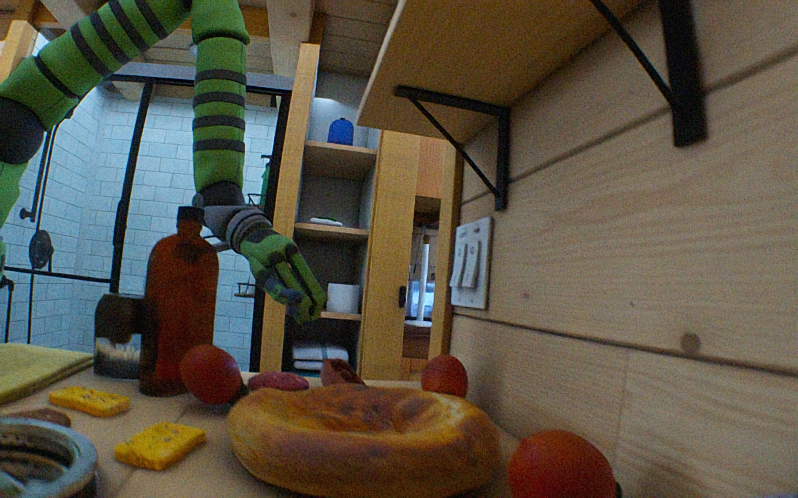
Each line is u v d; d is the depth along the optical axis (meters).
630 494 0.244
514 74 0.415
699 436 0.202
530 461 0.203
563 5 0.293
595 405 0.297
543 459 0.200
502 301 0.475
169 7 0.533
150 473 0.237
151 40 0.555
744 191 0.193
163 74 1.289
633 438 0.253
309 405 0.366
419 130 0.604
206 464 0.268
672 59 0.239
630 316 0.276
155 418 0.338
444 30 0.351
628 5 0.277
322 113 1.857
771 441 0.159
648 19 0.268
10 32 1.115
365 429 0.351
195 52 1.660
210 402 0.382
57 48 0.487
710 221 0.216
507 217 0.485
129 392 0.395
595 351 0.308
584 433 0.304
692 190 0.230
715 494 0.183
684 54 0.229
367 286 1.397
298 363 1.402
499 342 0.470
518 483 0.204
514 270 0.456
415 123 0.579
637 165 0.281
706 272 0.216
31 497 0.146
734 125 0.200
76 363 0.431
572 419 0.322
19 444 0.212
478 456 0.260
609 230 0.308
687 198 0.234
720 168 0.210
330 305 1.443
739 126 0.197
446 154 0.688
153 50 1.666
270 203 1.395
